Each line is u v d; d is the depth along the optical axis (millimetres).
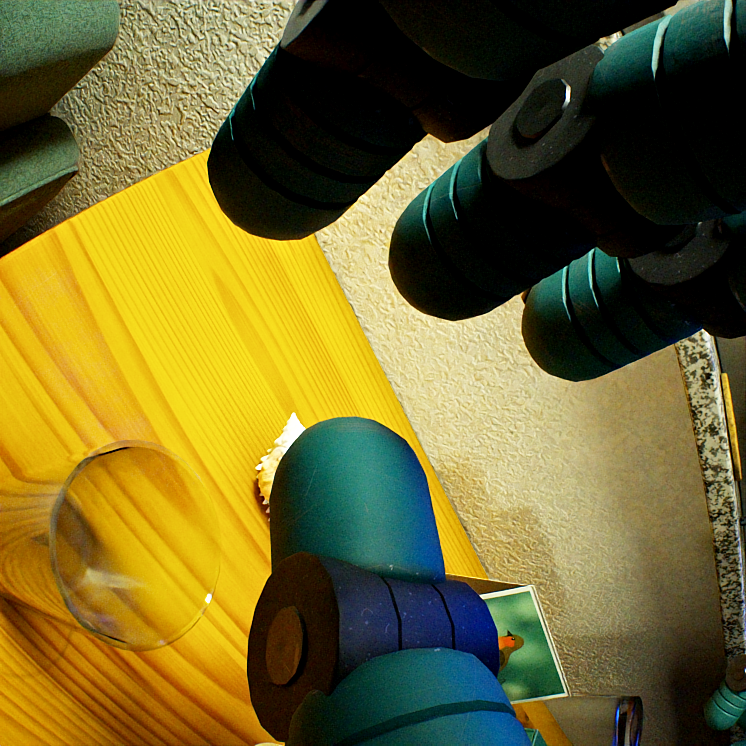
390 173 433
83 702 246
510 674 510
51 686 234
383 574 94
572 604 613
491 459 544
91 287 302
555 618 636
